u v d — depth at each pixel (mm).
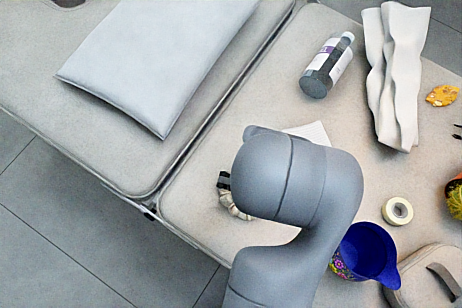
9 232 1313
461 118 818
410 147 725
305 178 260
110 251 1301
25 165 1402
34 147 1429
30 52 845
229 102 846
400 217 719
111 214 1347
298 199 261
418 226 729
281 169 260
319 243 265
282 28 1009
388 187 756
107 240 1314
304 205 262
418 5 1737
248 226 722
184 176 761
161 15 794
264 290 260
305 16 914
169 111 741
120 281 1266
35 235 1312
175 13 795
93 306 1236
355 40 887
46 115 797
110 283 1263
